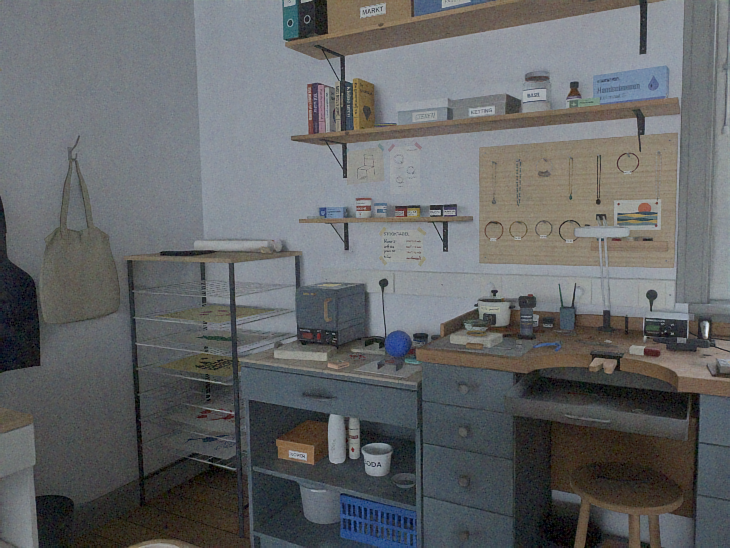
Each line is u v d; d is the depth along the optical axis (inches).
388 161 100.52
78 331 98.62
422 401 77.12
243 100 114.68
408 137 97.61
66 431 97.24
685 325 74.13
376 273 101.16
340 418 92.07
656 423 55.37
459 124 84.37
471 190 93.79
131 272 105.78
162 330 114.10
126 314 106.81
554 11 81.91
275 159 112.15
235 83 115.28
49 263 92.73
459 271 95.97
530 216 88.98
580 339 76.87
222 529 100.72
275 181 112.60
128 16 105.39
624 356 67.50
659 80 74.84
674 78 78.71
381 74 99.73
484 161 91.71
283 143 110.91
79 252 97.13
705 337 64.85
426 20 84.72
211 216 121.40
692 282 79.27
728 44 79.01
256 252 108.28
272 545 93.19
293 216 111.25
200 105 120.23
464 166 94.01
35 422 92.63
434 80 95.22
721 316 77.91
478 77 91.66
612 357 67.60
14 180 88.74
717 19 75.75
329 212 102.47
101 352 102.54
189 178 119.00
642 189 81.20
